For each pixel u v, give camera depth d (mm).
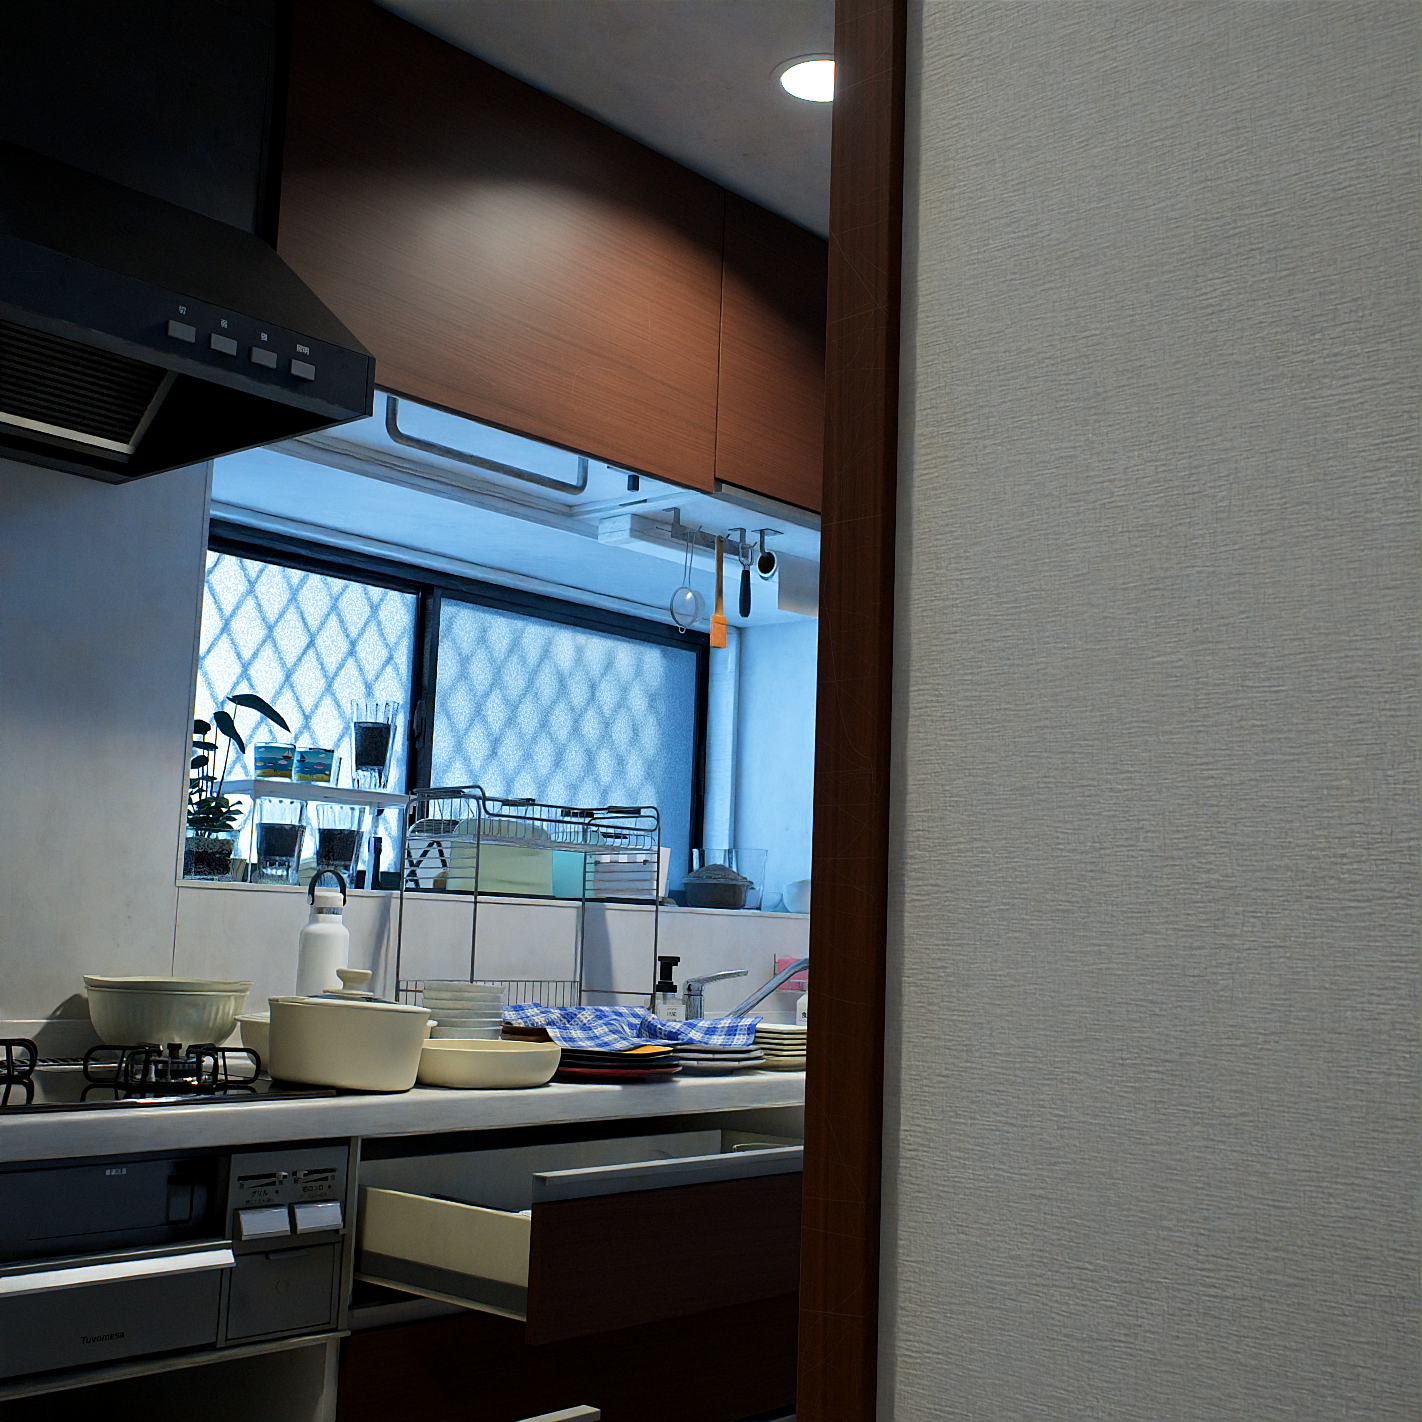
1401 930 419
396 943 2910
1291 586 448
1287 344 457
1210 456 468
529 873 3242
